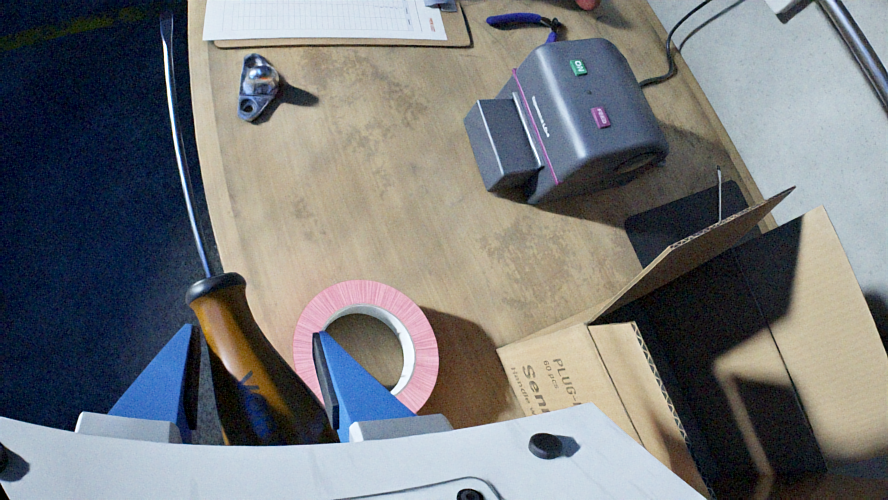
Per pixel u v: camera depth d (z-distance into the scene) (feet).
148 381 0.188
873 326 1.184
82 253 2.127
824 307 1.276
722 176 2.540
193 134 3.242
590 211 1.853
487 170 1.556
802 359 1.312
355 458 0.179
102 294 2.151
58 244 1.970
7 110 1.786
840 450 1.219
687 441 0.656
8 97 1.810
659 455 0.828
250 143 1.146
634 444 0.259
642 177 2.133
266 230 1.082
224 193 1.038
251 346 0.292
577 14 2.433
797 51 2.389
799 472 1.322
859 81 2.182
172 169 2.993
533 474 0.212
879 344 1.170
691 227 2.171
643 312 1.757
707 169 2.481
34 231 1.810
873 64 1.611
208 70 1.126
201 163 1.020
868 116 2.186
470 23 1.931
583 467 0.227
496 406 1.261
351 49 1.512
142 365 2.180
